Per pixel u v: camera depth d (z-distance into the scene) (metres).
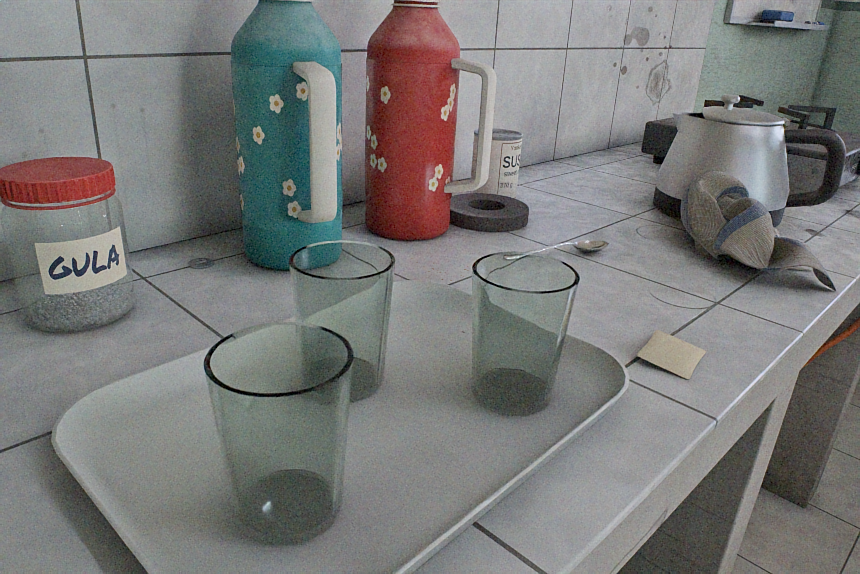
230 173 0.726
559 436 0.408
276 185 0.605
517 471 0.374
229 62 0.683
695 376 0.493
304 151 0.597
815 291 0.663
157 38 0.622
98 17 0.579
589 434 0.419
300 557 0.310
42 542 0.314
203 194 0.711
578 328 0.560
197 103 0.672
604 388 0.458
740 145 0.814
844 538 1.437
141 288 0.593
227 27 0.669
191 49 0.649
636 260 0.723
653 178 1.097
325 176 0.570
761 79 1.860
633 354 0.521
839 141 0.823
